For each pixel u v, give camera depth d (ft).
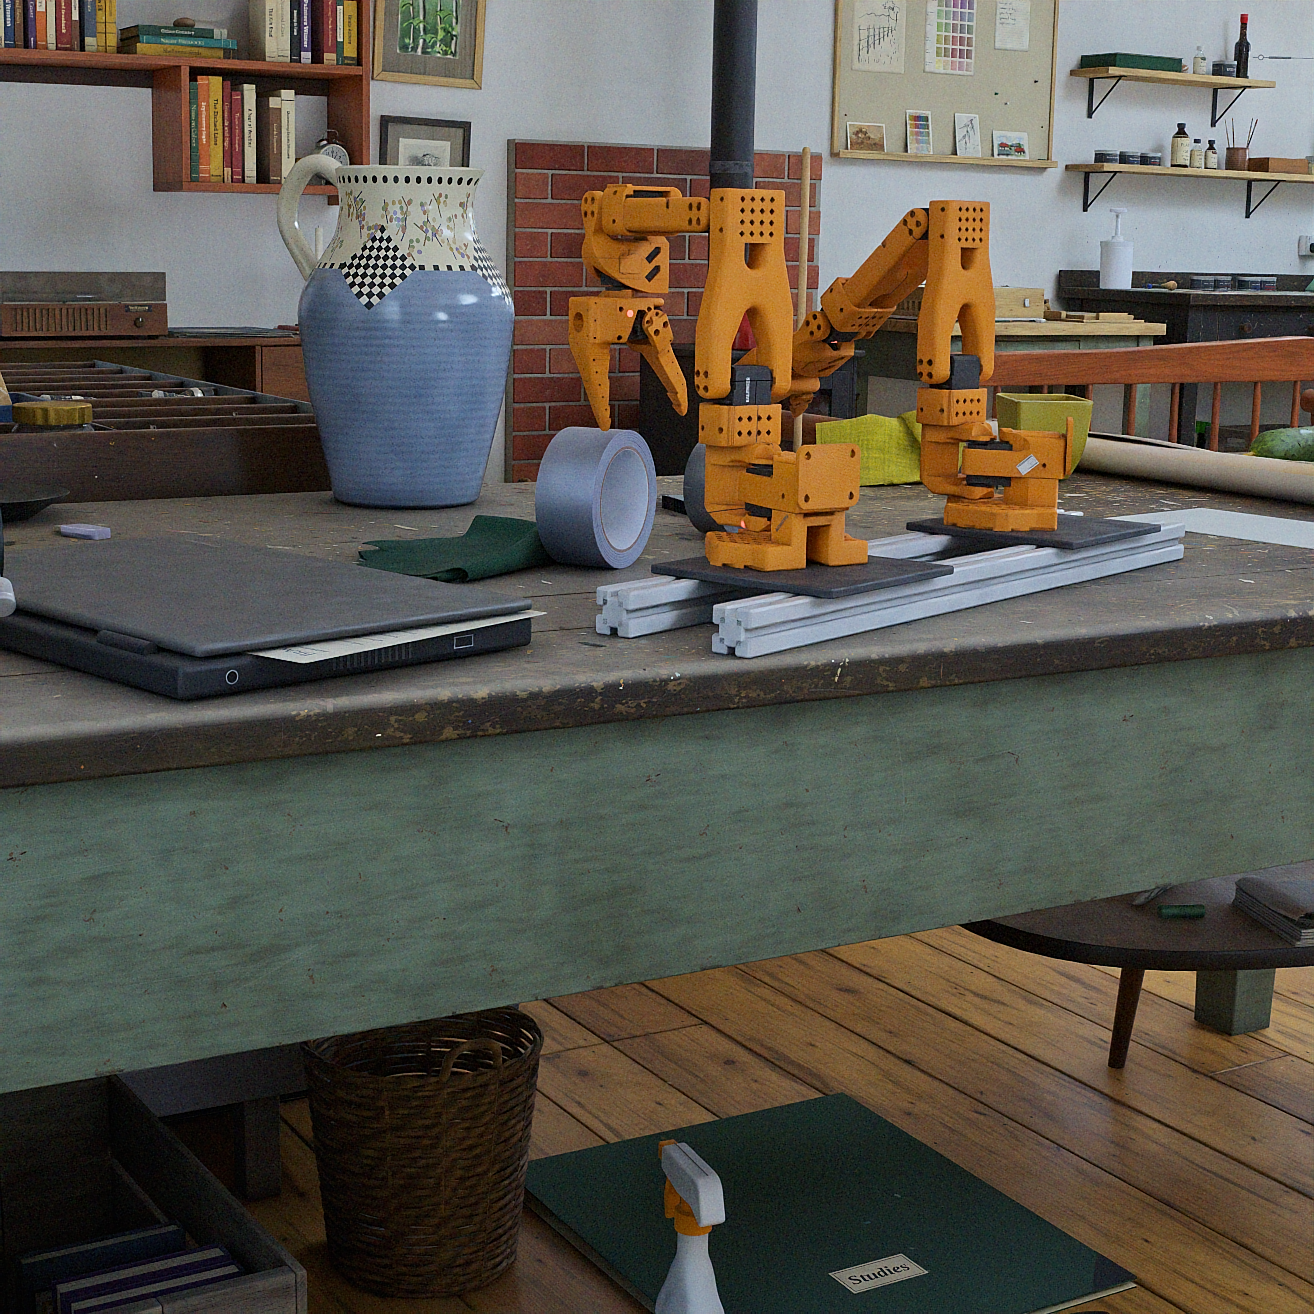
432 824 4.044
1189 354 13.549
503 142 20.653
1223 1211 7.491
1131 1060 8.893
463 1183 6.666
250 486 6.919
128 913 3.769
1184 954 7.145
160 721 3.676
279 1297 5.055
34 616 4.193
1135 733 4.925
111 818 3.723
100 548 4.881
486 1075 6.594
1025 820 4.800
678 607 4.610
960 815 4.700
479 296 6.376
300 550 5.631
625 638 4.481
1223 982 9.185
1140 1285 6.961
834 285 5.755
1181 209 25.169
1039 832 4.828
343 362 6.348
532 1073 6.828
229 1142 7.911
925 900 4.693
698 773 4.330
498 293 6.458
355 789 3.951
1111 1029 9.247
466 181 6.401
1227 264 25.692
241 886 3.869
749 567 4.684
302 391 18.561
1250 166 25.242
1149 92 24.618
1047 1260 7.016
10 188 18.396
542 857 4.179
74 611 4.070
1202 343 13.611
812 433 13.813
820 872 4.532
